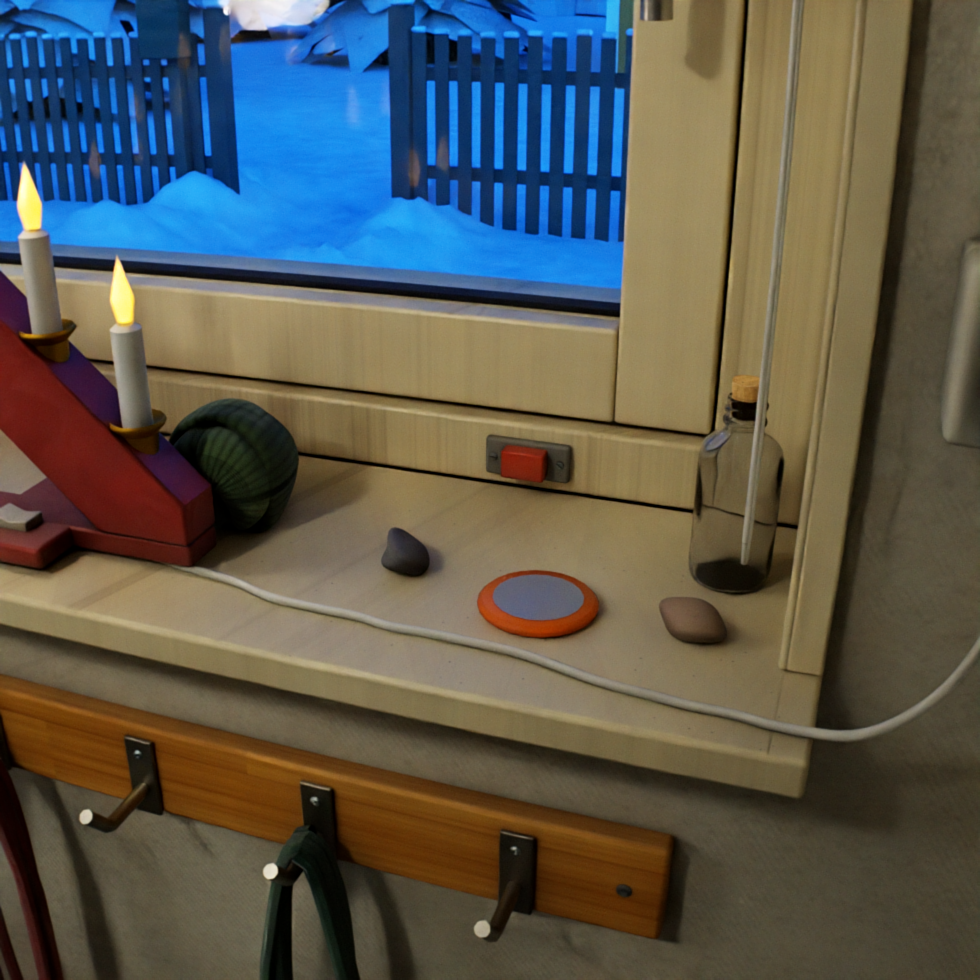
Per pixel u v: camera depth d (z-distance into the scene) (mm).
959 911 522
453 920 640
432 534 611
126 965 772
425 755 597
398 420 674
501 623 522
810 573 470
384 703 497
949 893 520
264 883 684
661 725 459
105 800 705
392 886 646
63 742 672
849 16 504
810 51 517
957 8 377
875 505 460
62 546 582
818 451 448
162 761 647
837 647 491
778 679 487
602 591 556
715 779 453
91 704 661
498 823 578
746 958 578
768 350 462
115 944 766
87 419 553
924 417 439
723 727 457
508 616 524
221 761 630
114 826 626
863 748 506
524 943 628
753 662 499
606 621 531
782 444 599
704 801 548
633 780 557
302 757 617
